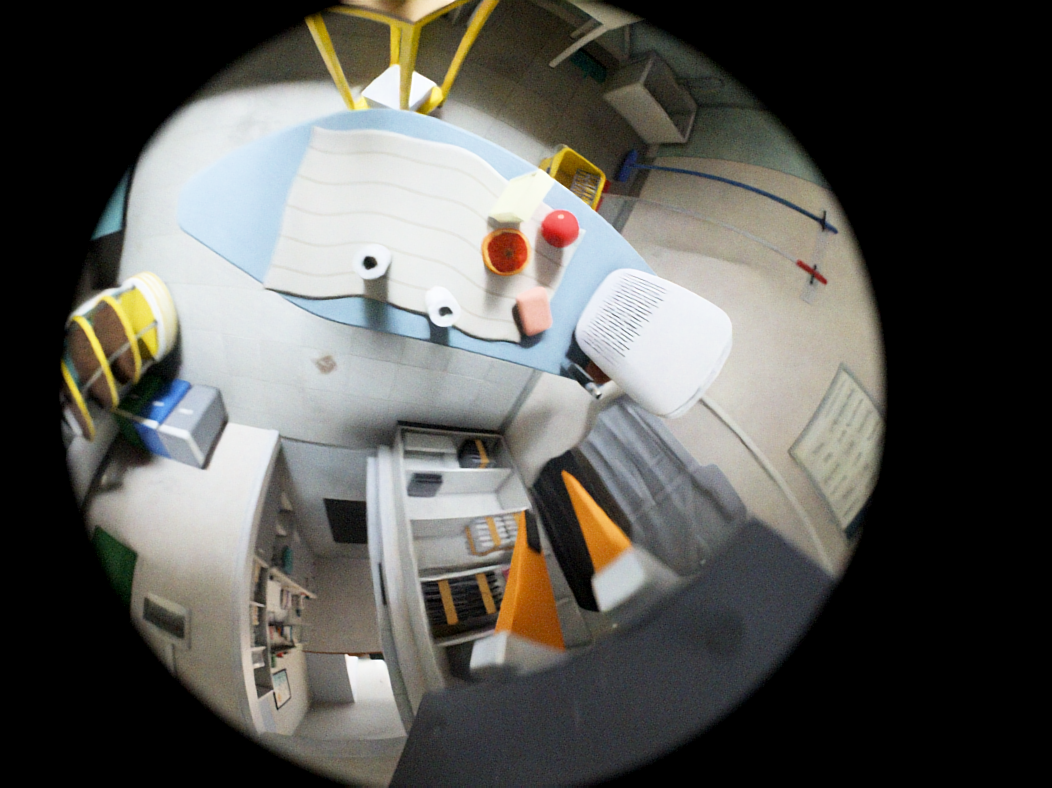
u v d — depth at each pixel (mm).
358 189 236
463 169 255
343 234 272
